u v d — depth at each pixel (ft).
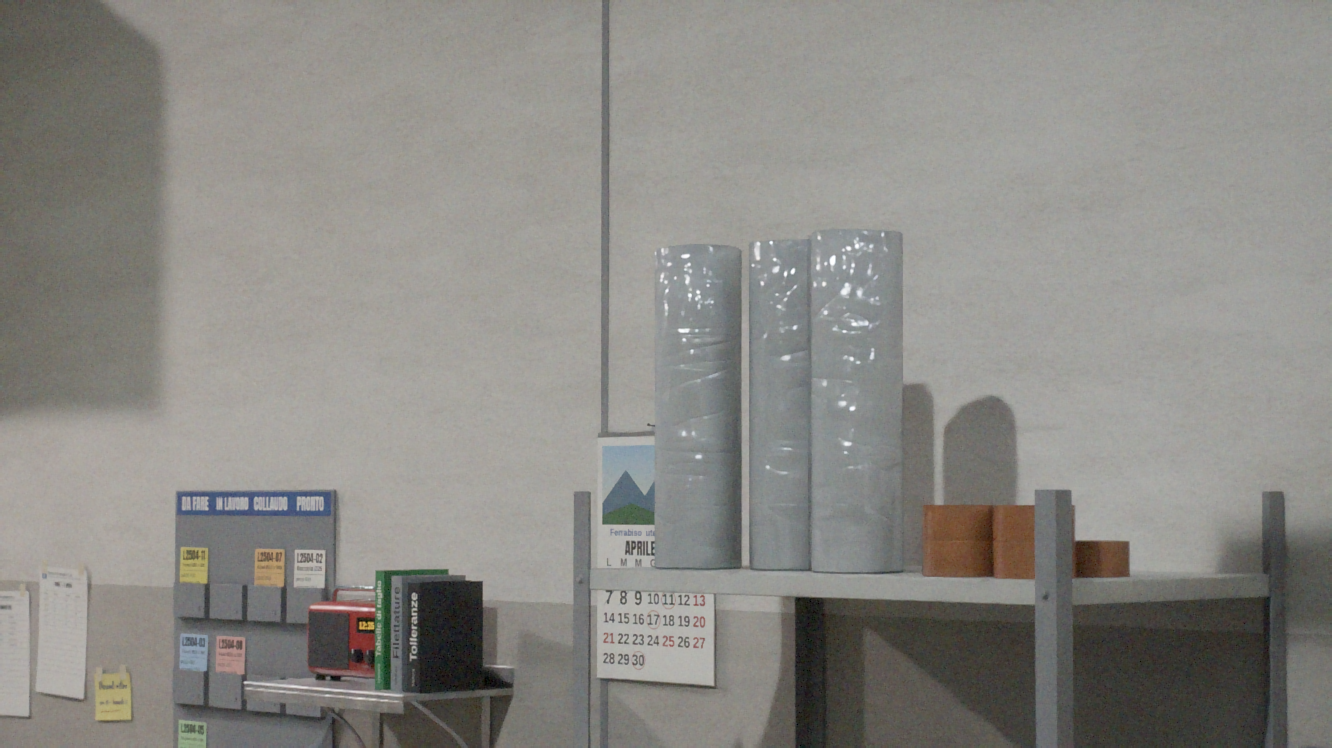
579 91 16.018
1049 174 13.413
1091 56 13.249
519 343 16.335
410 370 17.105
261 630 18.148
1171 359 12.835
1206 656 12.629
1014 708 13.452
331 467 17.678
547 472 16.104
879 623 14.129
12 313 20.741
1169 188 12.880
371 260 17.444
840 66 14.478
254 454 18.321
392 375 17.238
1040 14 13.492
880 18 14.279
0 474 20.785
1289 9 12.425
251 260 18.430
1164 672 12.799
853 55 14.411
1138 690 12.905
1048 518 11.126
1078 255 13.263
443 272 16.897
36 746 20.252
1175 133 12.866
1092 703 13.102
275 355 18.184
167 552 19.054
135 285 19.484
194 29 19.045
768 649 14.712
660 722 15.313
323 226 17.839
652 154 15.533
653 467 15.388
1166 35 12.925
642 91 15.615
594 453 15.804
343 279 17.657
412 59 17.206
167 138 19.247
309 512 17.797
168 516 19.062
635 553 15.471
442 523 16.813
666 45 15.481
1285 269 12.390
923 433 13.954
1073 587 11.189
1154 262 12.928
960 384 13.784
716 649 15.005
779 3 14.830
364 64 17.575
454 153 16.860
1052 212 13.391
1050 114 13.422
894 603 14.057
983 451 13.658
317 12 17.976
